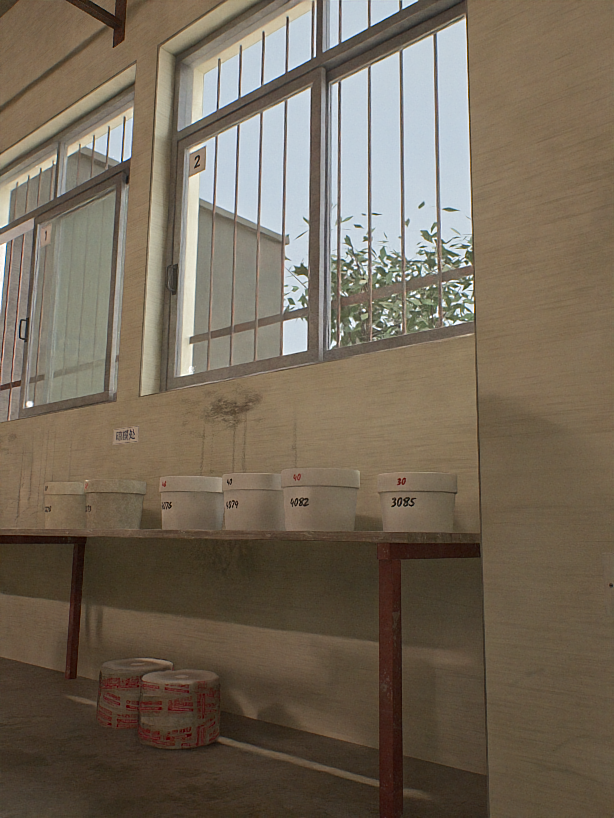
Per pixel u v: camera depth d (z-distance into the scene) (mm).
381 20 2248
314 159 2365
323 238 2315
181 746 1780
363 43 2295
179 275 2762
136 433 2639
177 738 1780
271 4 2619
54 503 2339
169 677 1881
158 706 1806
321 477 1585
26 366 3449
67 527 2326
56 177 3529
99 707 1999
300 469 1600
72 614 2637
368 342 2160
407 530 1506
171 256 2798
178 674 1923
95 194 3250
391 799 1245
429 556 1404
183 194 2820
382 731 1275
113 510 2185
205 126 2775
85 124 3406
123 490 2196
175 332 2724
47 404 3269
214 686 1869
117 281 3048
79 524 2340
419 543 1383
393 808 1241
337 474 1593
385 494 1550
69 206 3387
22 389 3441
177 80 2935
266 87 2564
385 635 1298
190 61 2942
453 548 1472
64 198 3417
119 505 2192
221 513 1915
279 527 1762
